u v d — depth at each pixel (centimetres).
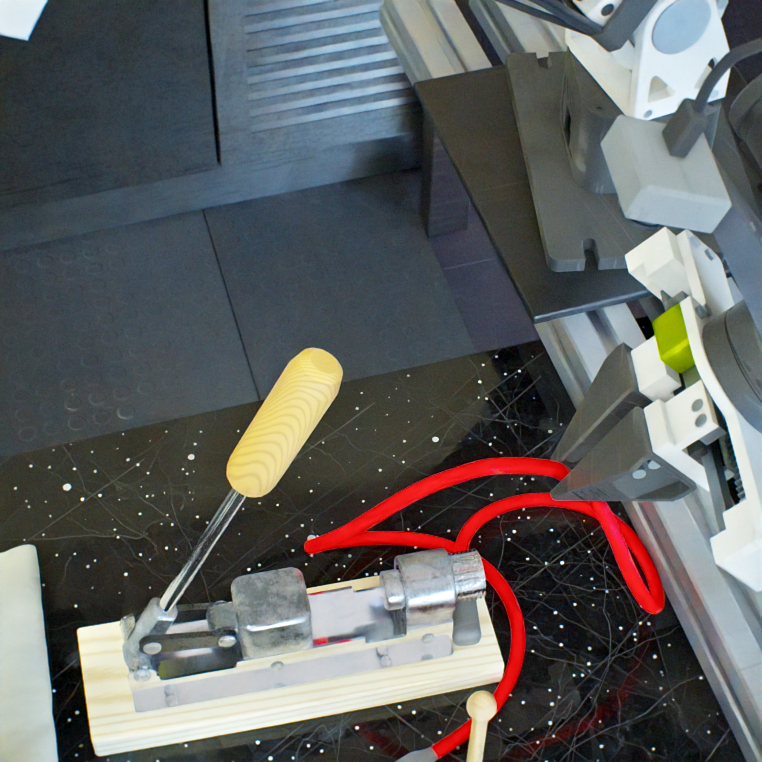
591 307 85.5
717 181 52.5
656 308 89.4
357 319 215.4
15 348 211.6
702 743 73.8
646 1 77.7
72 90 196.7
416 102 215.3
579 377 84.6
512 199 90.5
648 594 72.7
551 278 86.5
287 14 197.6
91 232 225.6
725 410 61.2
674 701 75.2
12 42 188.3
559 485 66.7
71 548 80.6
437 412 86.5
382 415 86.3
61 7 186.6
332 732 74.1
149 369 209.4
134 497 82.7
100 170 208.2
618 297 85.7
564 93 91.5
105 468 83.9
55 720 74.2
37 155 203.0
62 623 77.7
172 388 207.4
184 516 82.0
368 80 209.9
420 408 86.7
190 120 206.3
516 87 95.5
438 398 87.1
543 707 75.0
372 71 208.8
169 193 224.5
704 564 75.5
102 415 204.4
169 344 212.2
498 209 89.9
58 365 209.7
